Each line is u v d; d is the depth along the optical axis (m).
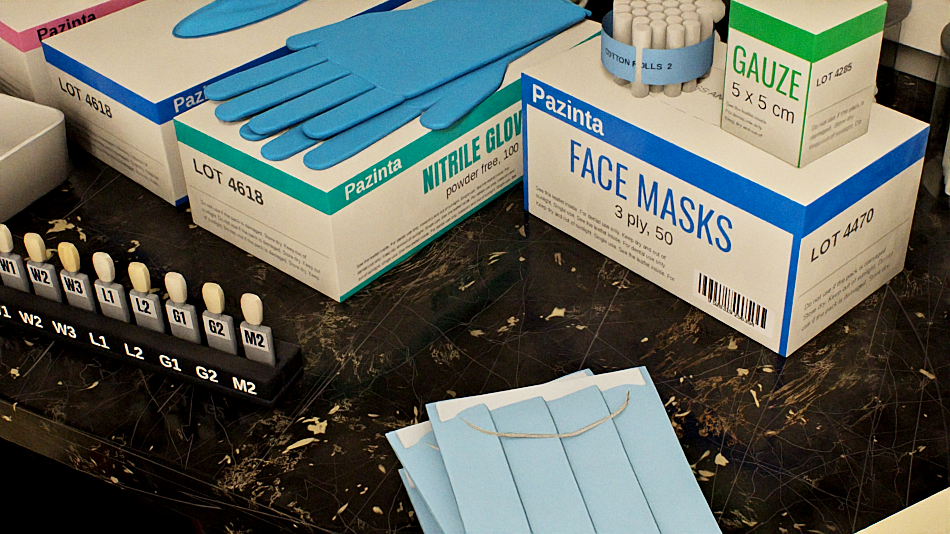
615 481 0.507
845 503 0.555
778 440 0.588
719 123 0.646
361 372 0.635
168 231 0.742
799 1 0.596
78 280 0.645
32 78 0.824
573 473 0.512
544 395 0.553
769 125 0.612
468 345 0.650
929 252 0.704
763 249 0.614
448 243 0.724
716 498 0.559
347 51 0.749
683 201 0.643
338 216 0.654
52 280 0.656
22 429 0.636
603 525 0.489
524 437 0.530
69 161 0.810
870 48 0.601
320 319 0.671
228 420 0.609
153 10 0.825
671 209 0.652
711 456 0.580
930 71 0.860
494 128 0.733
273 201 0.678
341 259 0.668
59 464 1.213
